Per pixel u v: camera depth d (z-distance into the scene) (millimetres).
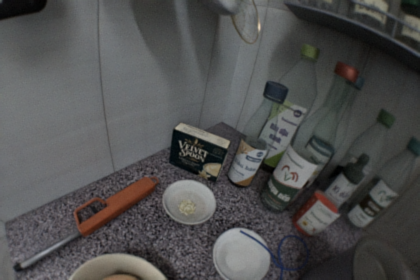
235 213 289
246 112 480
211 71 393
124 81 261
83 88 221
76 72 202
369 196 208
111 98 261
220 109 514
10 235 188
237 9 242
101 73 228
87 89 226
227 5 255
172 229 257
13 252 168
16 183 202
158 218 271
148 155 395
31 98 175
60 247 193
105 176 330
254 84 430
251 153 280
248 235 218
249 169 297
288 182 240
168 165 374
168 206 276
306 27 274
